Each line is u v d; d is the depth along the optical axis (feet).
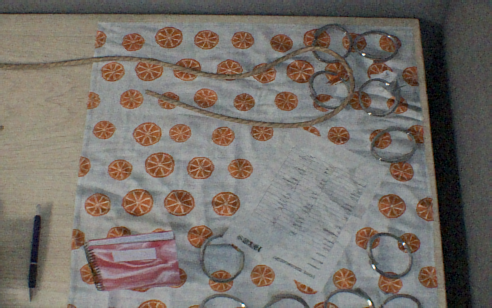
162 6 4.950
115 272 4.059
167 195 4.459
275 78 4.785
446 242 4.881
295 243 4.343
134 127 4.639
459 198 4.606
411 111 4.697
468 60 4.449
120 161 4.546
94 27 4.937
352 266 4.292
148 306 4.191
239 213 4.414
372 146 4.565
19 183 4.487
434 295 4.224
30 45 4.880
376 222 4.400
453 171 4.749
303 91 4.748
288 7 4.947
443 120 5.004
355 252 4.325
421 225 4.393
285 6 4.941
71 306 4.186
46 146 4.587
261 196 4.459
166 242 3.855
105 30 4.924
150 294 4.218
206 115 4.658
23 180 4.495
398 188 4.487
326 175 4.516
